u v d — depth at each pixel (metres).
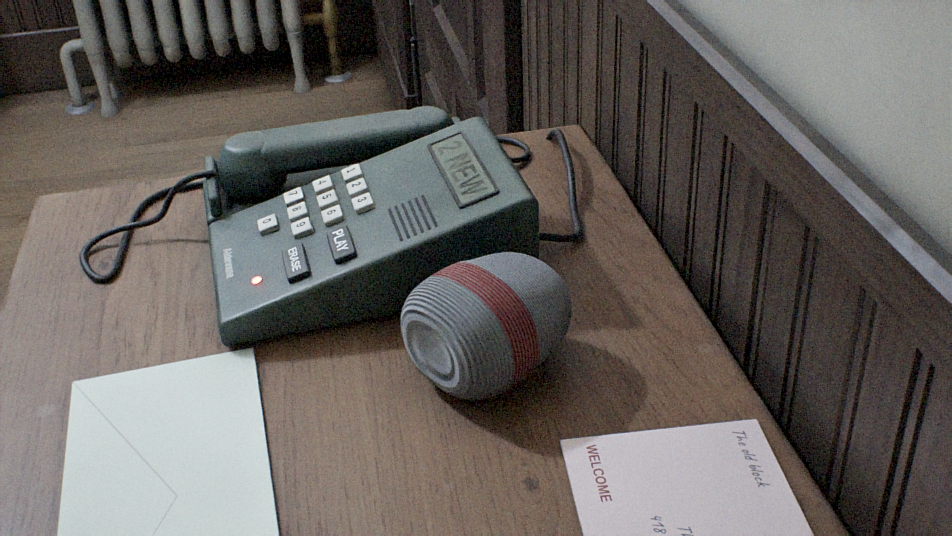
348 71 2.946
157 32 2.764
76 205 0.798
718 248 0.638
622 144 0.802
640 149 0.763
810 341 0.532
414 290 0.578
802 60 0.521
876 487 0.484
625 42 0.759
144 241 0.749
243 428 0.572
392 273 0.632
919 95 0.426
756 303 0.599
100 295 0.694
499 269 0.577
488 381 0.552
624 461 0.535
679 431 0.552
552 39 0.976
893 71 0.442
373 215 0.665
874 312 0.467
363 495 0.530
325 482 0.539
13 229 2.321
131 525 0.517
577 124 0.930
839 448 0.516
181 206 0.788
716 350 0.611
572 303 0.658
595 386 0.590
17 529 0.523
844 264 0.470
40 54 2.904
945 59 0.405
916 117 0.430
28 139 2.704
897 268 0.427
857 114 0.476
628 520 0.502
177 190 0.736
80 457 0.559
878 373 0.468
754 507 0.505
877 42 0.451
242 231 0.698
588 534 0.496
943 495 0.429
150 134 2.689
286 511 0.523
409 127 0.741
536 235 0.644
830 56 0.493
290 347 0.636
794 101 0.535
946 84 0.407
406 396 0.592
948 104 0.408
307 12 2.827
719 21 0.615
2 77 2.918
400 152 0.718
